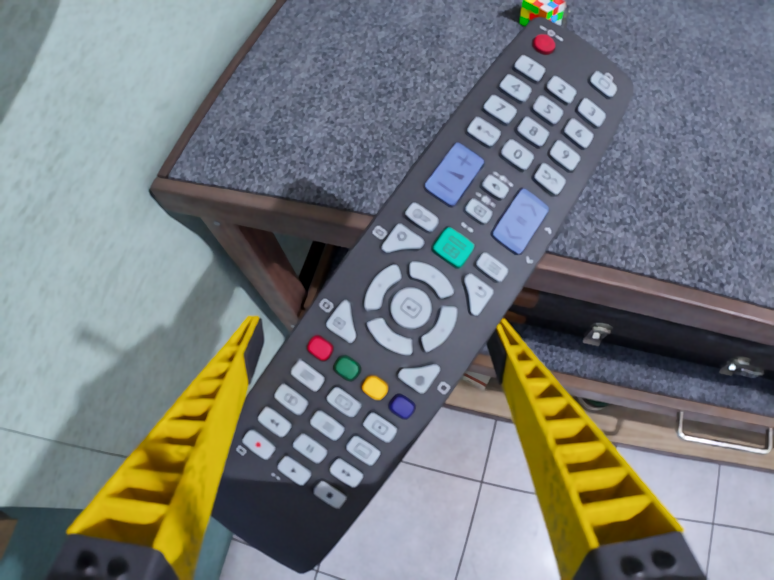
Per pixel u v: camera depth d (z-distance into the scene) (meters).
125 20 0.335
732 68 0.439
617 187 0.376
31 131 0.280
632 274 0.340
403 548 0.956
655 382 0.610
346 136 0.423
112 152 0.372
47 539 0.426
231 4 0.473
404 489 1.014
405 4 0.513
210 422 0.106
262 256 0.539
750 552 0.846
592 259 0.349
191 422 0.105
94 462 0.419
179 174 0.424
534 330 0.662
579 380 0.617
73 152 0.328
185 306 0.547
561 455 0.098
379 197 0.390
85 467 0.405
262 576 0.945
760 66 0.440
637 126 0.405
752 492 0.904
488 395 0.993
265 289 0.620
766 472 0.880
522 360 0.139
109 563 0.067
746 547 0.852
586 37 0.468
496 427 1.056
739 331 0.336
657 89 0.426
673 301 0.330
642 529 0.084
